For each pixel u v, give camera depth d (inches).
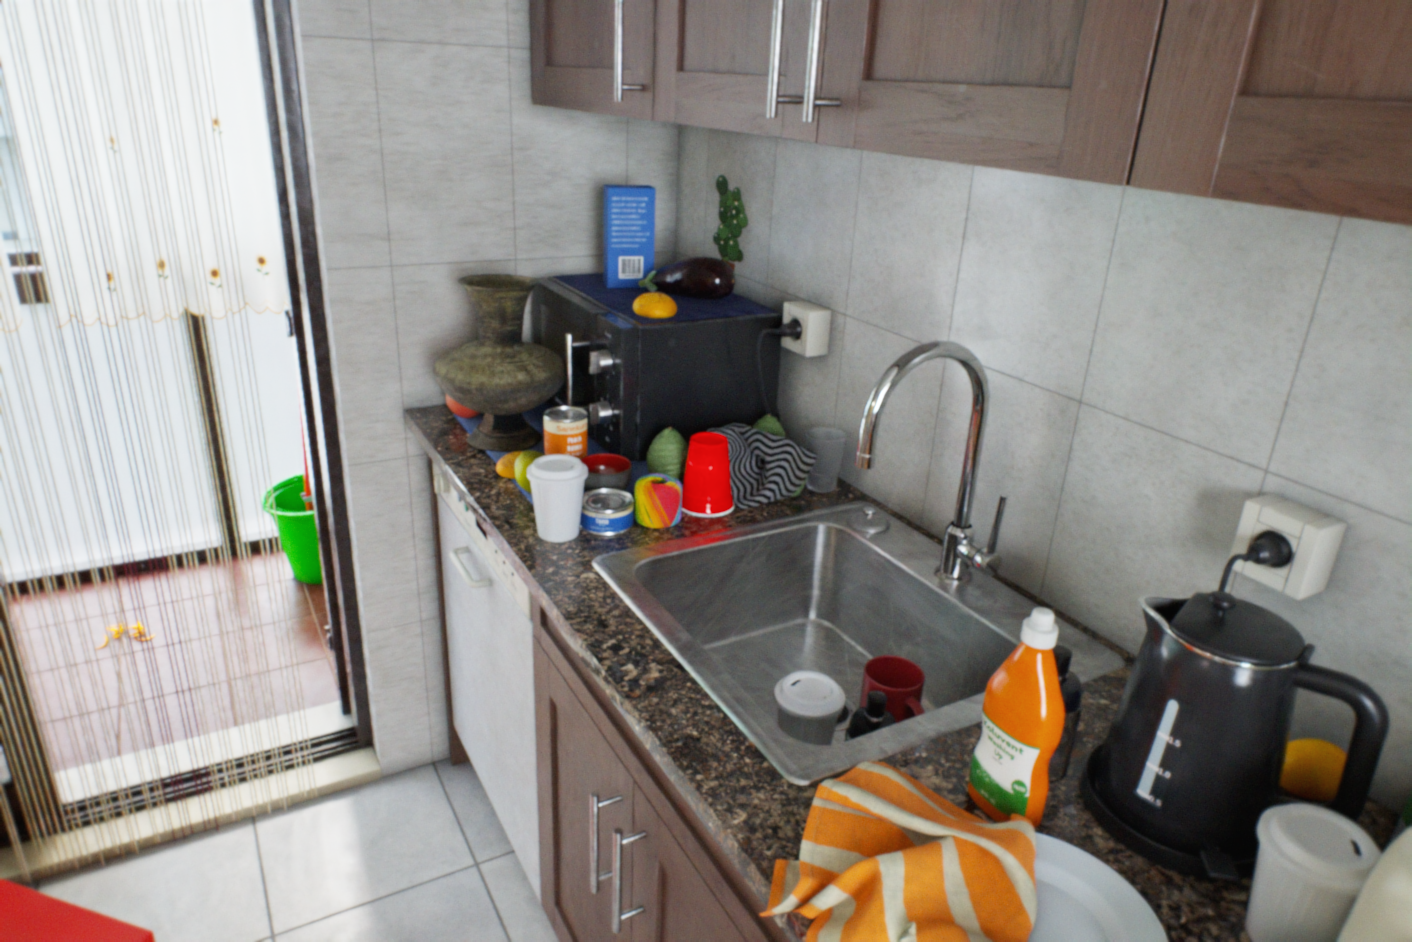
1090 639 48.37
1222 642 32.50
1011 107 32.81
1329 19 24.03
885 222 58.82
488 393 64.47
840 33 40.02
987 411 50.03
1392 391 35.55
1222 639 32.64
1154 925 30.32
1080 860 32.87
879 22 38.31
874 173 59.01
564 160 75.84
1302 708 40.44
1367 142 23.44
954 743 40.47
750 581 58.75
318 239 70.98
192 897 74.81
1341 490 37.69
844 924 30.76
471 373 64.78
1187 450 43.28
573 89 65.20
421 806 85.04
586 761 54.85
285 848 79.84
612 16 59.00
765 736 40.16
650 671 44.36
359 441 75.86
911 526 60.19
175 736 92.27
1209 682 32.56
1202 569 43.54
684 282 68.46
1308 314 37.76
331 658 105.39
